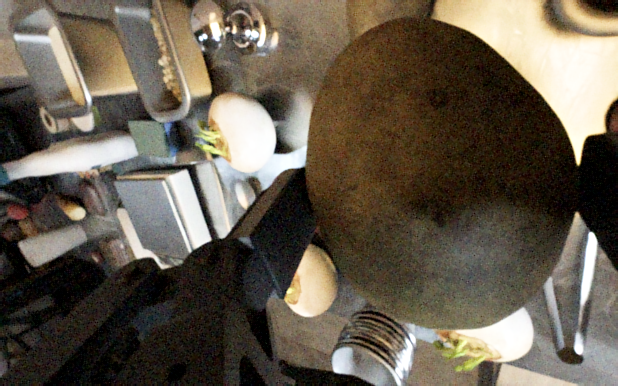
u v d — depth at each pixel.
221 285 0.056
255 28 0.352
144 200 0.567
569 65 0.245
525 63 0.258
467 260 0.065
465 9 0.264
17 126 1.323
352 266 0.079
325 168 0.074
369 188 0.065
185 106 0.397
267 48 0.377
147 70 0.432
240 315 0.051
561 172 0.062
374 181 0.064
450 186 0.060
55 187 1.377
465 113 0.059
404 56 0.065
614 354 0.311
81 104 0.552
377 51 0.068
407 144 0.061
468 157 0.059
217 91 0.446
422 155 0.060
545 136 0.061
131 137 0.593
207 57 0.430
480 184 0.059
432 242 0.064
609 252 0.064
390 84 0.063
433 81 0.061
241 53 0.382
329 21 0.326
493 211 0.060
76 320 0.059
